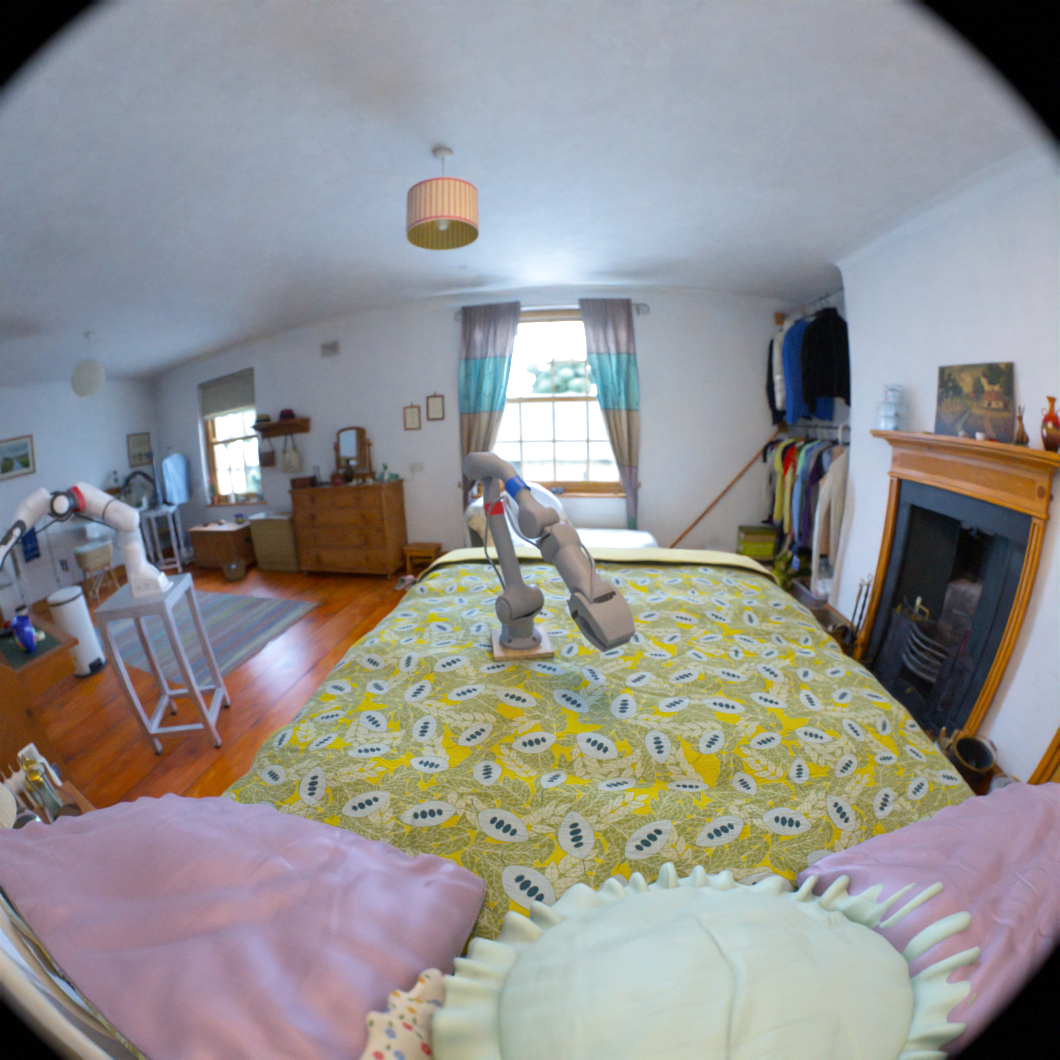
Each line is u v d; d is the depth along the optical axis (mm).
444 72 718
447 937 264
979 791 672
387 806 533
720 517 3466
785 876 341
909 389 1384
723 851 406
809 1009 87
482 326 3231
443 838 479
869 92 341
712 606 1175
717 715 688
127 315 1936
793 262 1949
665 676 847
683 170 1256
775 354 2734
